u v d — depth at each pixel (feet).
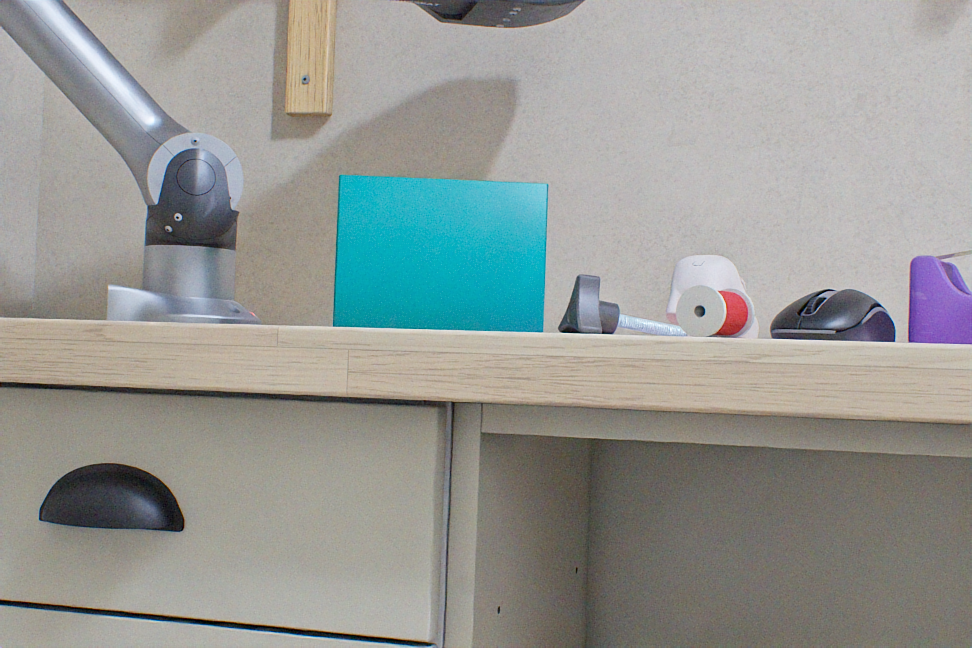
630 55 3.758
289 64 4.003
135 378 2.715
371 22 3.991
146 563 2.833
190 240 3.156
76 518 2.784
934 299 2.679
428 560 2.653
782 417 2.535
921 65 3.530
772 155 3.630
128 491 2.792
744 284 3.362
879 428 2.483
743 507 3.492
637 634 3.554
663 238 3.703
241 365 2.648
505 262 2.828
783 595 3.451
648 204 3.720
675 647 3.523
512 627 2.947
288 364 2.619
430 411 2.668
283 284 4.028
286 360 2.620
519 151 3.836
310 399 2.816
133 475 2.845
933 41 3.525
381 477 2.691
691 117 3.699
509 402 2.489
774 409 2.347
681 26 3.720
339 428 2.723
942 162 3.502
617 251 3.739
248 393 2.858
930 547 3.354
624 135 3.750
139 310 3.127
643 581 3.557
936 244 3.496
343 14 4.018
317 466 2.732
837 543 3.419
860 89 3.572
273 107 4.069
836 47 3.596
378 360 2.565
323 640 2.708
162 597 2.818
